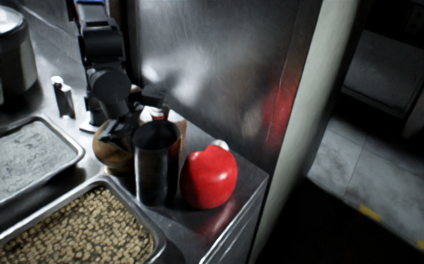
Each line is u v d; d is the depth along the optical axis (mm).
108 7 952
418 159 2269
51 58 1165
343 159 2107
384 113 2801
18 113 868
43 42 1265
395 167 2136
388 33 2477
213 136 954
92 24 524
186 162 657
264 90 759
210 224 643
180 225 629
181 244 594
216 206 658
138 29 993
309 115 977
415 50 2281
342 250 1491
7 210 591
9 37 823
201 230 628
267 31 690
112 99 481
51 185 656
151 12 920
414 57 2327
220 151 697
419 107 2320
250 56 747
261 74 746
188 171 635
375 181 1971
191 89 937
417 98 2418
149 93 558
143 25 968
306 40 638
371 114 2739
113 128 535
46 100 941
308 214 1643
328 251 1473
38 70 1078
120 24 1017
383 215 1733
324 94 1084
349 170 2018
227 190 651
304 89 753
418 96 2412
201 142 864
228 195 665
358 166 2071
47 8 1230
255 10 690
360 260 1462
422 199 1905
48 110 864
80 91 1014
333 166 2024
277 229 1528
